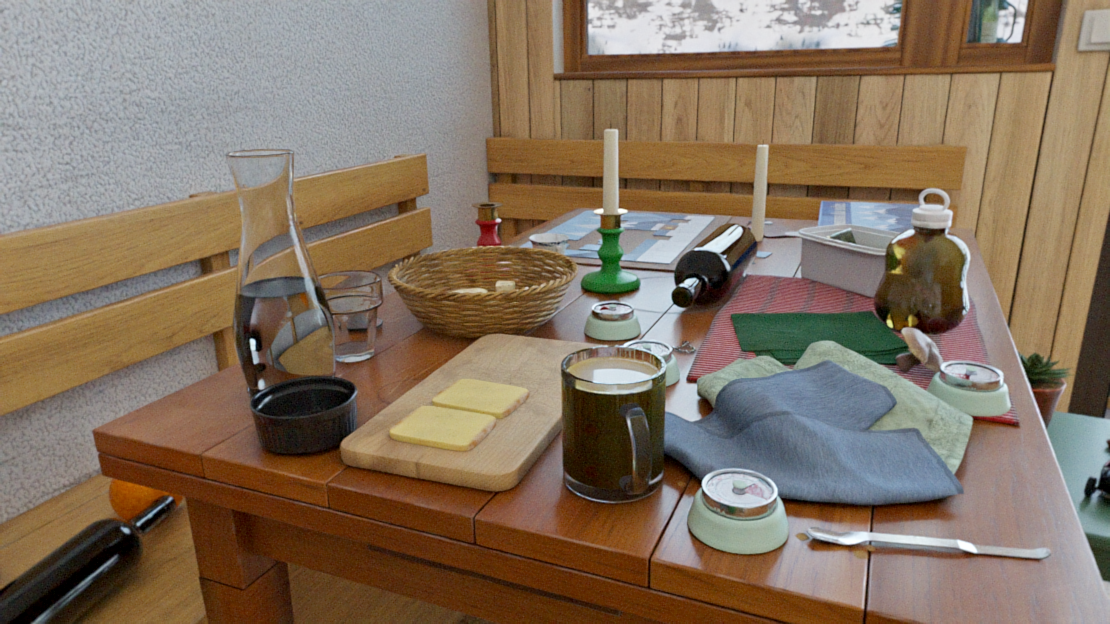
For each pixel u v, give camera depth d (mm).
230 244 1353
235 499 663
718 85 1995
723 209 2031
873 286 1038
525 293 880
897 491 562
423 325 953
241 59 1398
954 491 563
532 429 659
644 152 2070
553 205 2221
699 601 509
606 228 1096
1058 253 1808
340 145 1668
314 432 647
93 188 1168
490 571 572
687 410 727
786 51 1985
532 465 633
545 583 554
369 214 1785
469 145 2170
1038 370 1258
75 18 1118
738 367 773
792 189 1997
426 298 886
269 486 641
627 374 585
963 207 1856
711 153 2001
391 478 618
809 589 480
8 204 1060
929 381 776
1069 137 1734
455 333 922
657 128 2089
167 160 1279
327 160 1635
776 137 1975
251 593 780
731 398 661
